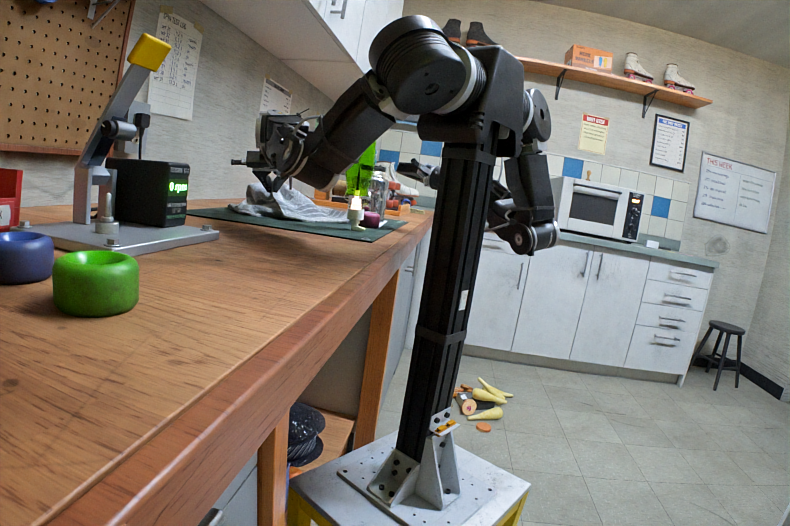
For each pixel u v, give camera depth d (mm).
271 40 1263
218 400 163
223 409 157
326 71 1614
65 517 84
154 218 494
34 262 246
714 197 2716
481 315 2606
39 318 197
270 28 1148
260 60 1360
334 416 1459
